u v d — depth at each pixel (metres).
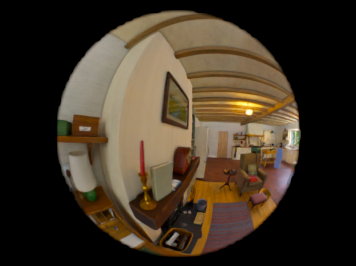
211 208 1.086
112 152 0.299
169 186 0.413
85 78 0.176
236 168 3.018
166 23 0.176
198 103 2.524
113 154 0.293
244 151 4.109
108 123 0.334
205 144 2.539
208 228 0.566
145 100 0.408
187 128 1.111
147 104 0.427
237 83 1.094
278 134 2.644
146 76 0.379
